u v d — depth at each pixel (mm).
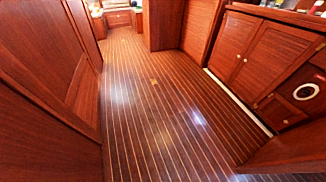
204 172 616
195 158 686
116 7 2698
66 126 414
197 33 1361
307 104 527
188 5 1330
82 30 886
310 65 485
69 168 345
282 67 615
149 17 1387
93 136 636
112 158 666
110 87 1188
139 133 823
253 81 848
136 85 1226
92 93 861
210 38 1181
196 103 1062
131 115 942
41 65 348
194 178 592
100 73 1299
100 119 870
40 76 334
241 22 810
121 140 769
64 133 387
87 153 506
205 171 621
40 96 310
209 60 1345
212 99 1101
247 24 768
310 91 505
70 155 377
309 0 579
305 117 536
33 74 304
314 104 496
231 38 954
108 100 1051
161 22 1504
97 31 2140
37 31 348
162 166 648
